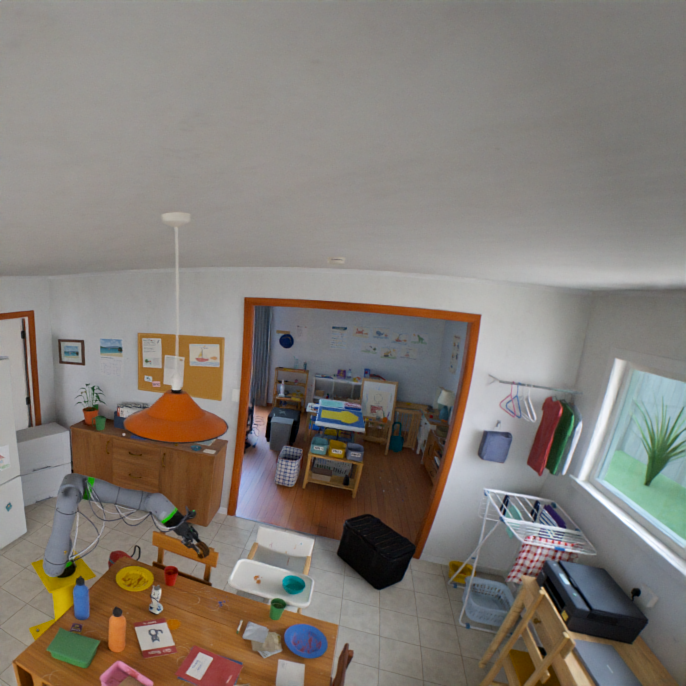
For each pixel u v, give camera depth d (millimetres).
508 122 252
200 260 2531
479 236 800
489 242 845
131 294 3764
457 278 2035
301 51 241
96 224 1187
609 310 1305
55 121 423
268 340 6785
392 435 4868
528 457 1870
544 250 772
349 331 5946
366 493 3794
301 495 3936
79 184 723
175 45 259
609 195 320
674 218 308
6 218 1016
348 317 5896
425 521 2554
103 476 4035
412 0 150
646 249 492
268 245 1600
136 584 1881
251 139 461
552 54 146
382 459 4564
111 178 687
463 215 641
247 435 5592
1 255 1915
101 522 3760
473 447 2217
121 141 498
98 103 378
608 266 756
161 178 684
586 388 1515
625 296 1171
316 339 6348
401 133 353
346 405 4490
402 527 3091
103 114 407
